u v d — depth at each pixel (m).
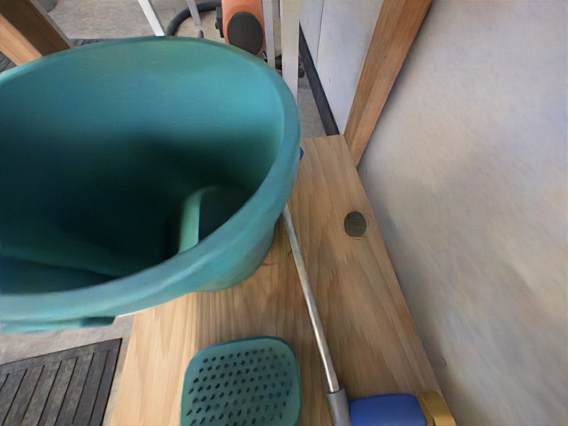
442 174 0.304
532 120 0.203
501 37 0.221
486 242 0.256
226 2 0.900
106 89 0.269
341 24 0.574
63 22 1.241
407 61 0.346
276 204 0.159
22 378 0.493
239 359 0.309
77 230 0.258
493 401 0.287
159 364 0.328
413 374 0.313
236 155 0.380
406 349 0.327
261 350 0.313
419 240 0.373
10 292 0.126
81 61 0.244
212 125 0.339
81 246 0.249
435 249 0.338
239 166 0.402
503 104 0.223
